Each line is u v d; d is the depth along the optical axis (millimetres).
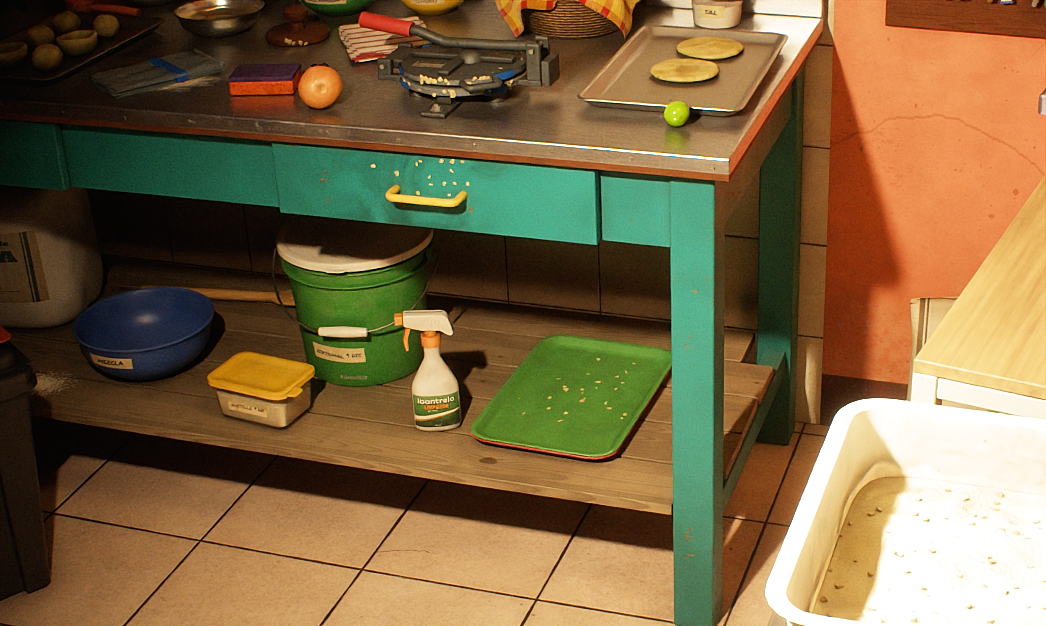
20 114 2585
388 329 2936
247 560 2898
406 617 2744
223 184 2579
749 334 3138
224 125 2479
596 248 3247
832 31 2904
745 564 2864
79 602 2787
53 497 3090
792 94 2876
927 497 1355
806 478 3109
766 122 2492
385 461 2750
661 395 2934
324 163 2480
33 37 2780
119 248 3598
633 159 2307
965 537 1298
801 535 1205
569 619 2733
